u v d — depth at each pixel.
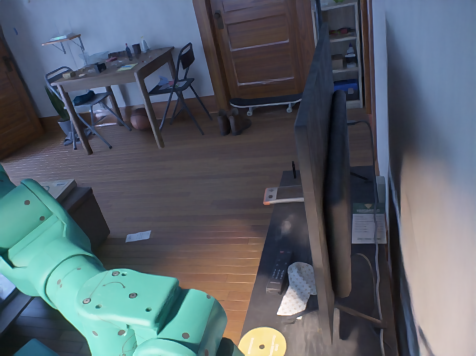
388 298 0.999
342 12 3.334
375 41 1.825
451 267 0.530
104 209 2.797
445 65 0.498
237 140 3.375
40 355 1.253
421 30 0.648
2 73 4.209
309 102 0.677
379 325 0.924
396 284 1.437
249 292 1.823
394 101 1.152
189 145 3.496
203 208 2.539
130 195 2.901
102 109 4.452
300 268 1.136
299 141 0.610
